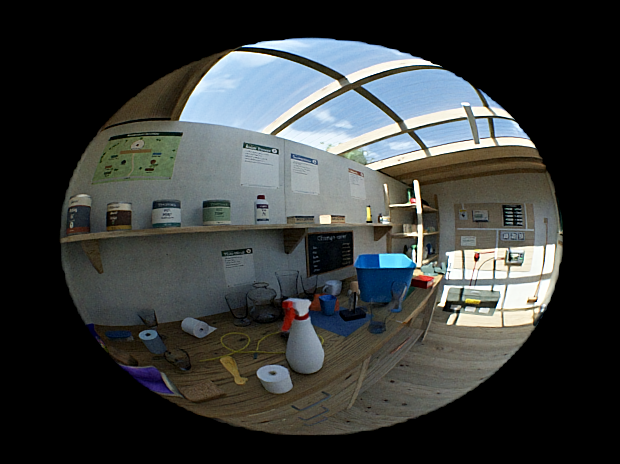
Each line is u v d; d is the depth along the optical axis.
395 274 0.775
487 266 1.616
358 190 1.410
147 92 0.190
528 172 0.914
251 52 0.196
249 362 0.389
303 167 1.038
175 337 0.451
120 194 0.435
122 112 0.209
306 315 0.352
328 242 1.178
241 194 0.804
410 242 2.247
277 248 0.944
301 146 1.021
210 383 0.236
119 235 0.337
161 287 0.566
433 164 1.535
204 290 0.693
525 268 1.139
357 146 1.111
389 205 1.672
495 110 0.279
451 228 2.005
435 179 2.079
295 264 1.022
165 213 0.474
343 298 0.926
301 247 1.047
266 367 0.307
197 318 0.643
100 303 0.330
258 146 0.834
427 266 1.207
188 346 0.416
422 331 1.271
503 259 1.437
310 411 0.331
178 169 0.596
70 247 0.226
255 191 0.850
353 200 1.365
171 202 0.486
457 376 0.571
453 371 0.669
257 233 0.868
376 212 1.600
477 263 1.729
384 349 1.111
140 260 0.513
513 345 0.455
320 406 0.364
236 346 0.472
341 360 0.406
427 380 0.687
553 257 0.645
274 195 0.921
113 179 0.393
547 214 0.768
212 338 0.501
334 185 1.221
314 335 0.356
